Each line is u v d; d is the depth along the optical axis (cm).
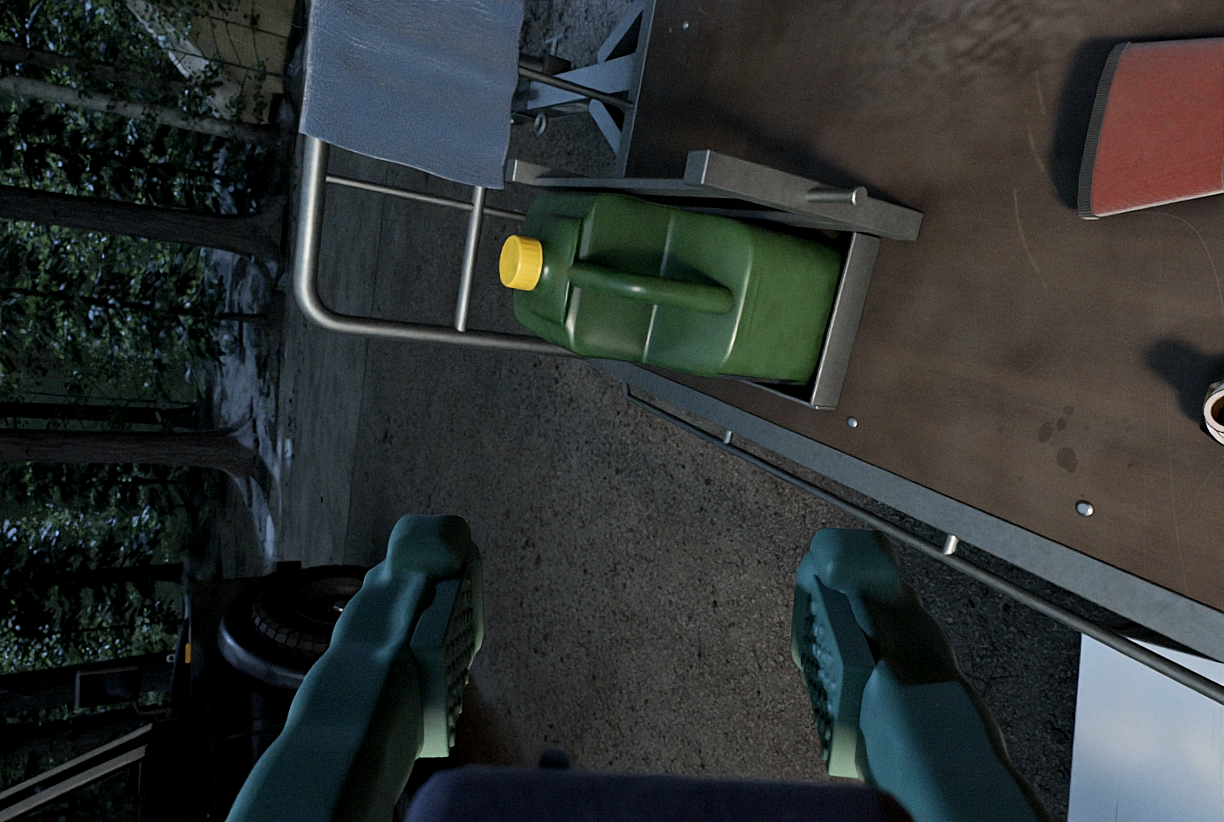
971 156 59.1
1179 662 58.1
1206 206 45.3
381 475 467.4
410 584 13.7
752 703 165.3
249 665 312.0
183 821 235.7
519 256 62.8
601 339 67.2
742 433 81.2
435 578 13.7
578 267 62.0
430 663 11.7
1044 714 110.6
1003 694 116.2
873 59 68.1
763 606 163.7
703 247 64.8
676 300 59.5
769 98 80.1
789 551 157.6
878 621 12.6
